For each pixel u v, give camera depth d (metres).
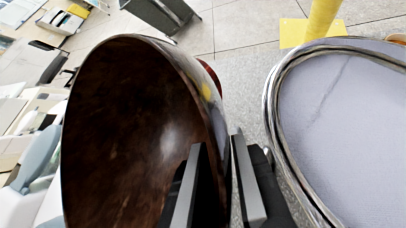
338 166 0.171
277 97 0.243
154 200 0.075
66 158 0.077
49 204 0.267
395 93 0.186
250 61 0.415
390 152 0.160
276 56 0.390
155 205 0.073
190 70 0.056
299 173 0.180
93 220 0.066
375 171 0.157
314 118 0.208
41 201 0.278
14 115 1.175
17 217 0.249
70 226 0.063
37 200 0.274
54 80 2.736
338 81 0.221
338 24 1.060
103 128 0.094
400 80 0.190
